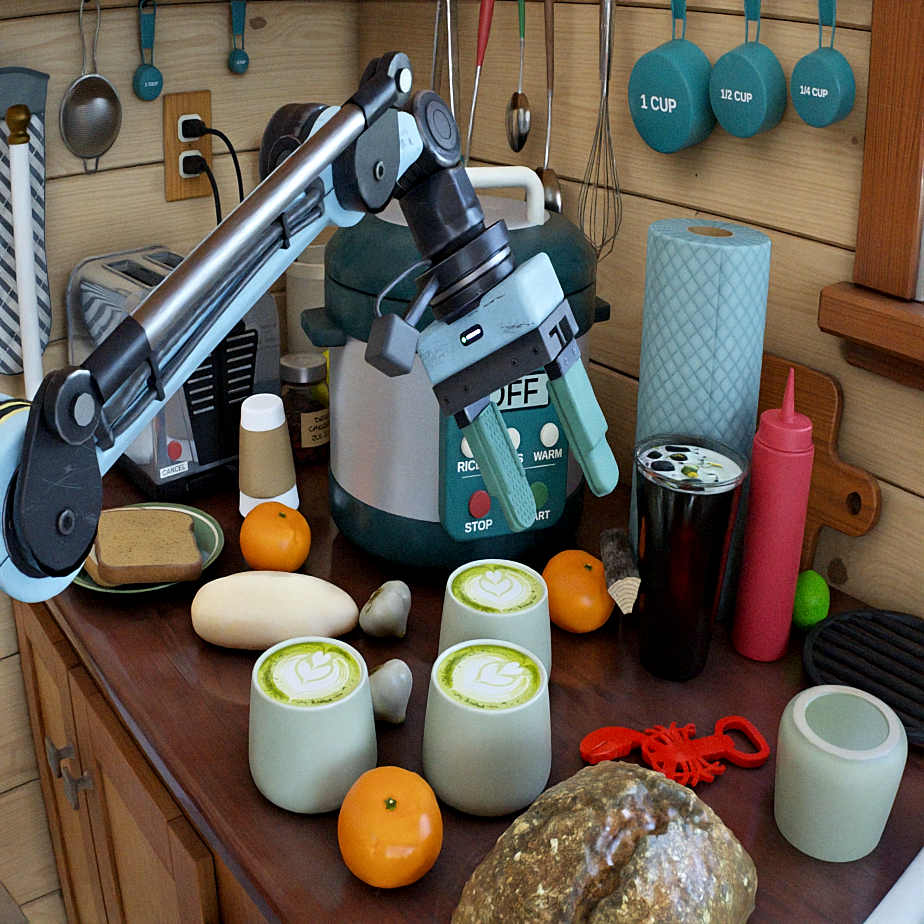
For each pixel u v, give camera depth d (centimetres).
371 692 74.8
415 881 61.6
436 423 89.7
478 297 64.8
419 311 63.2
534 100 118.1
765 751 73.2
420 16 131.7
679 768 72.5
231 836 65.7
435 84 126.0
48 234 119.3
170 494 107.3
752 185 96.7
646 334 87.6
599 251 110.1
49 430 38.8
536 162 119.7
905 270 83.4
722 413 84.9
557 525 96.7
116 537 91.7
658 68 96.0
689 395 84.7
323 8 138.4
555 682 82.6
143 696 78.5
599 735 74.7
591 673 83.8
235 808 67.9
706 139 100.0
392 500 93.1
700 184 101.7
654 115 98.5
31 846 135.3
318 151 49.3
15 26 109.8
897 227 83.3
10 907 64.7
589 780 57.9
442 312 66.0
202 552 97.2
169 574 89.0
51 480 39.6
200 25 126.6
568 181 116.6
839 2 85.2
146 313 41.5
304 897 61.1
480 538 92.1
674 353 84.6
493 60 122.3
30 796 133.7
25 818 133.8
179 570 89.3
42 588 41.7
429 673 83.3
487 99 124.4
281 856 64.1
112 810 102.9
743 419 86.0
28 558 39.8
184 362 48.0
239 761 72.4
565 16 111.9
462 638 77.7
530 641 77.6
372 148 55.3
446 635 79.3
